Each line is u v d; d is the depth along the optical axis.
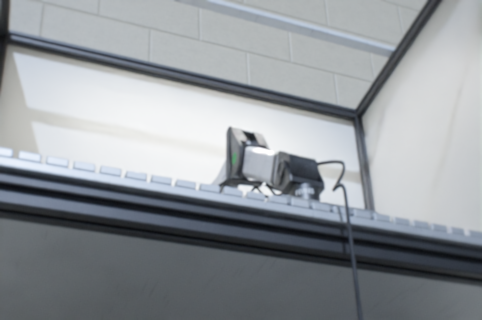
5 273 1.202
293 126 2.497
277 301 1.360
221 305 1.360
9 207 0.951
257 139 1.588
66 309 1.333
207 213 1.053
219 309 1.374
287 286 1.309
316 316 1.430
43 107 2.149
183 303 1.342
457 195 1.975
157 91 2.339
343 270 1.270
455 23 2.079
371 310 1.422
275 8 2.791
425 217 2.120
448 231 1.217
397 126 2.344
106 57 2.285
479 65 1.943
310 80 2.685
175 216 1.041
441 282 1.335
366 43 2.339
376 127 2.487
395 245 1.166
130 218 1.001
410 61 2.309
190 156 2.273
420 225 1.189
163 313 1.374
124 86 2.298
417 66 2.262
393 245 1.166
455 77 2.048
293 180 1.245
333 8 2.921
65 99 2.191
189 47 2.532
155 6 2.559
